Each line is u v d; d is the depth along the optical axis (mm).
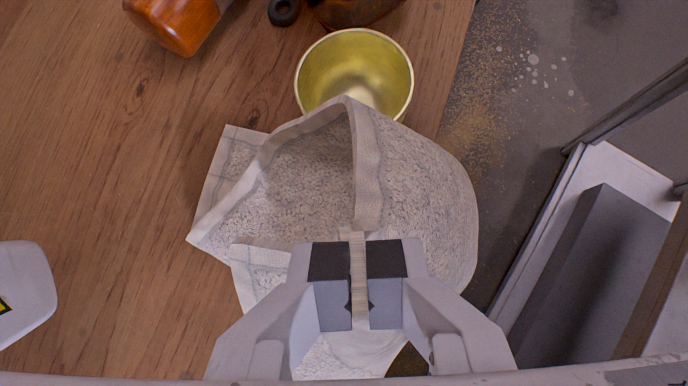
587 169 984
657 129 1142
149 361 237
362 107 163
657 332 381
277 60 277
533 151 1157
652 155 1126
